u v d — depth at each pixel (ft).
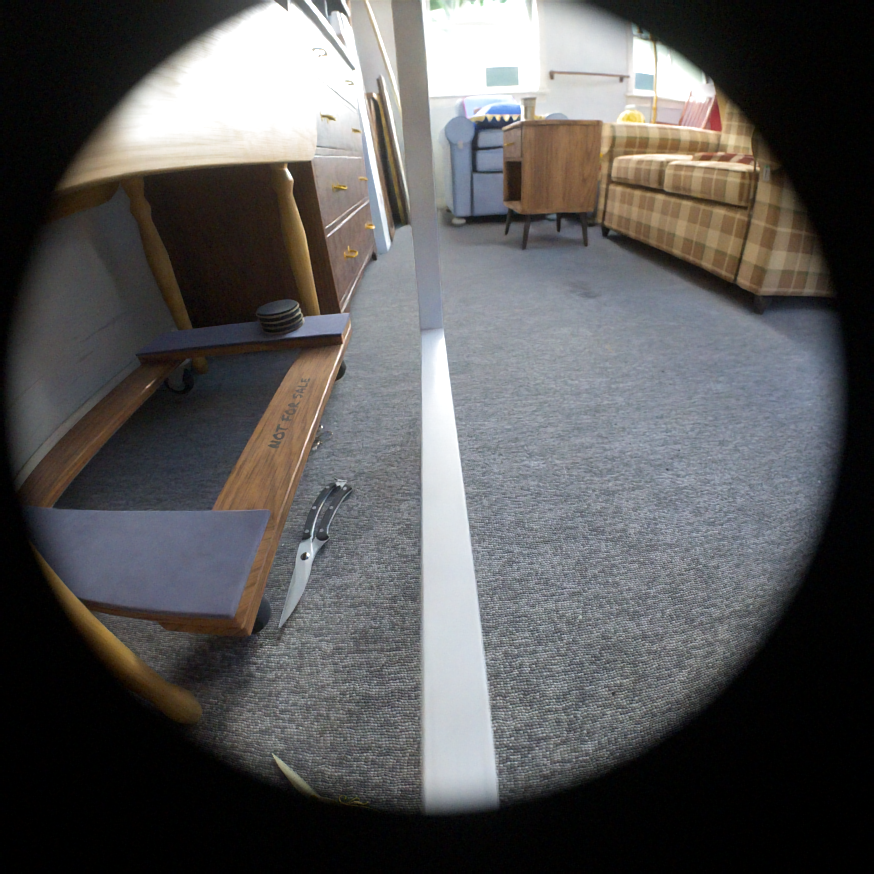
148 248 2.477
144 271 2.872
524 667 1.139
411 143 1.333
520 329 3.339
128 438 2.388
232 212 2.802
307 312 2.820
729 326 3.116
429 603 0.678
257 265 3.048
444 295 4.287
